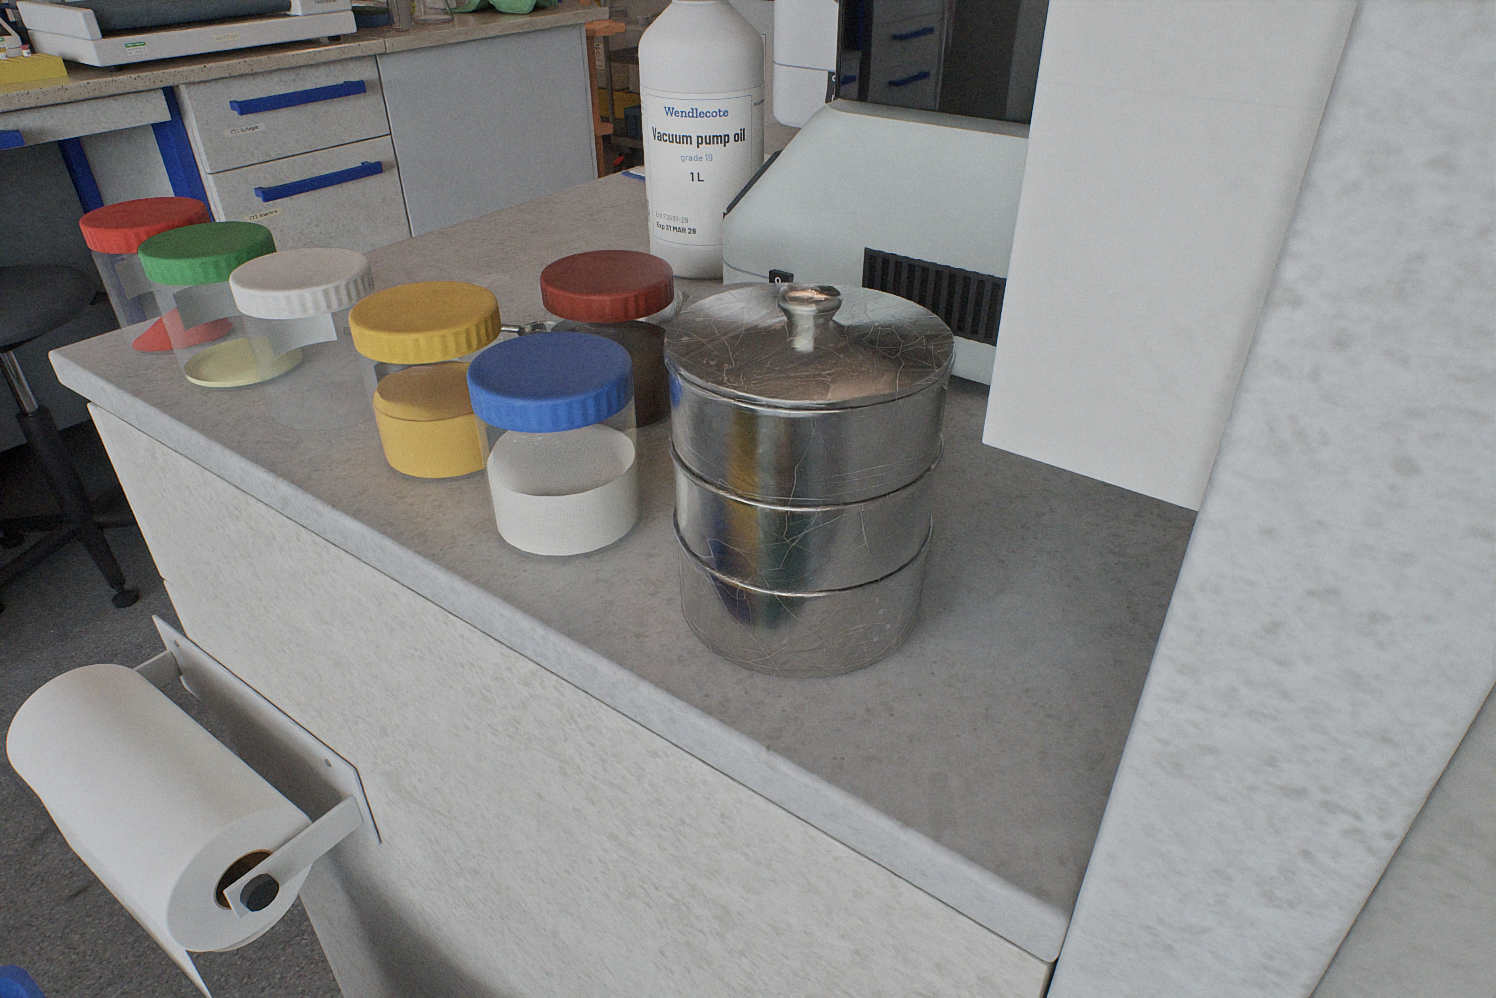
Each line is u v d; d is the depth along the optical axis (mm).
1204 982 263
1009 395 238
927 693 367
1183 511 470
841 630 358
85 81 1457
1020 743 345
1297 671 206
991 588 420
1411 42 148
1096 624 400
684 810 396
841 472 318
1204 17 178
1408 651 190
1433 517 176
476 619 430
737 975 436
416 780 578
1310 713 208
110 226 585
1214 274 197
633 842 439
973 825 316
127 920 1269
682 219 712
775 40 1049
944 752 342
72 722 668
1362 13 150
